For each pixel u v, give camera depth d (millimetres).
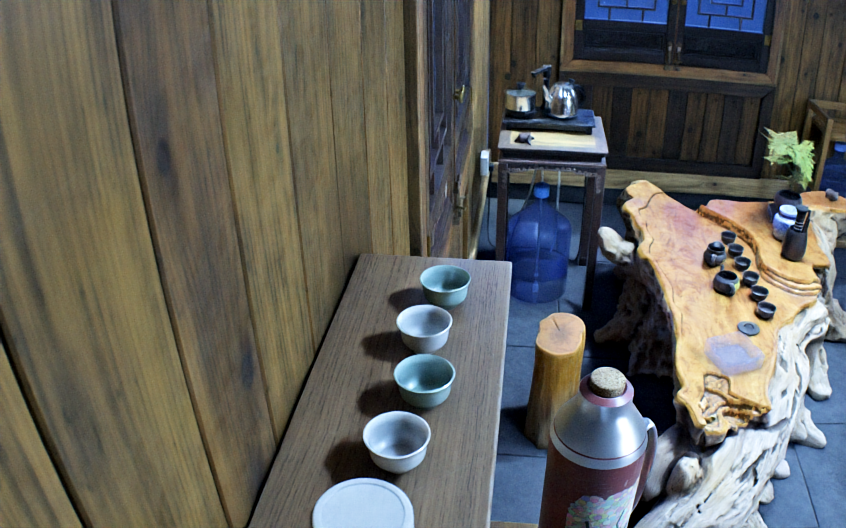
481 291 875
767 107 3555
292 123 657
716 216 2641
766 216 2617
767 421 1780
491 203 3988
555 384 2255
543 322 2351
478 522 577
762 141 3651
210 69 471
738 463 1749
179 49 423
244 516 574
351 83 868
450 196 1921
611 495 926
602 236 2654
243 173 548
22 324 287
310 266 745
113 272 367
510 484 2266
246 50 532
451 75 1756
